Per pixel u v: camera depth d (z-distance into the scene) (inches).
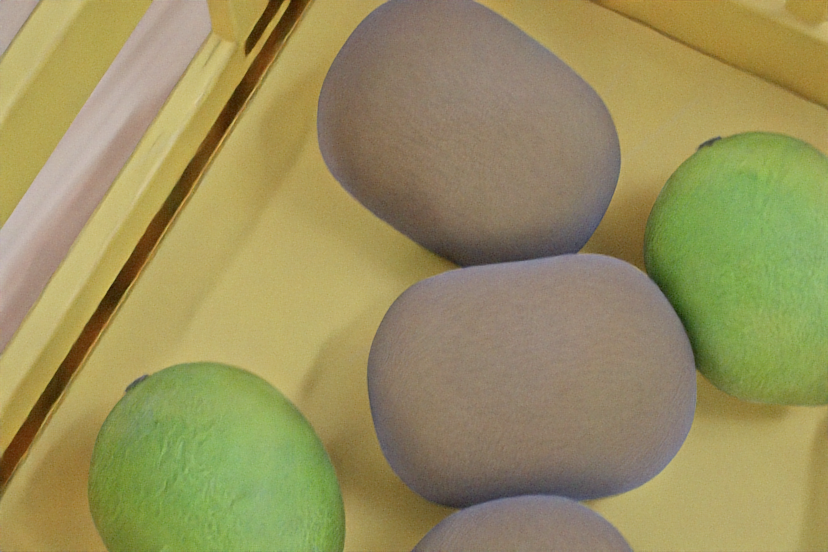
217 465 15.42
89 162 18.68
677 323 16.36
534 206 16.58
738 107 18.58
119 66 19.06
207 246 18.09
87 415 17.50
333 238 18.11
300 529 15.60
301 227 18.16
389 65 16.79
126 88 18.97
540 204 16.58
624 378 15.80
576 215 16.79
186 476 15.40
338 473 17.28
